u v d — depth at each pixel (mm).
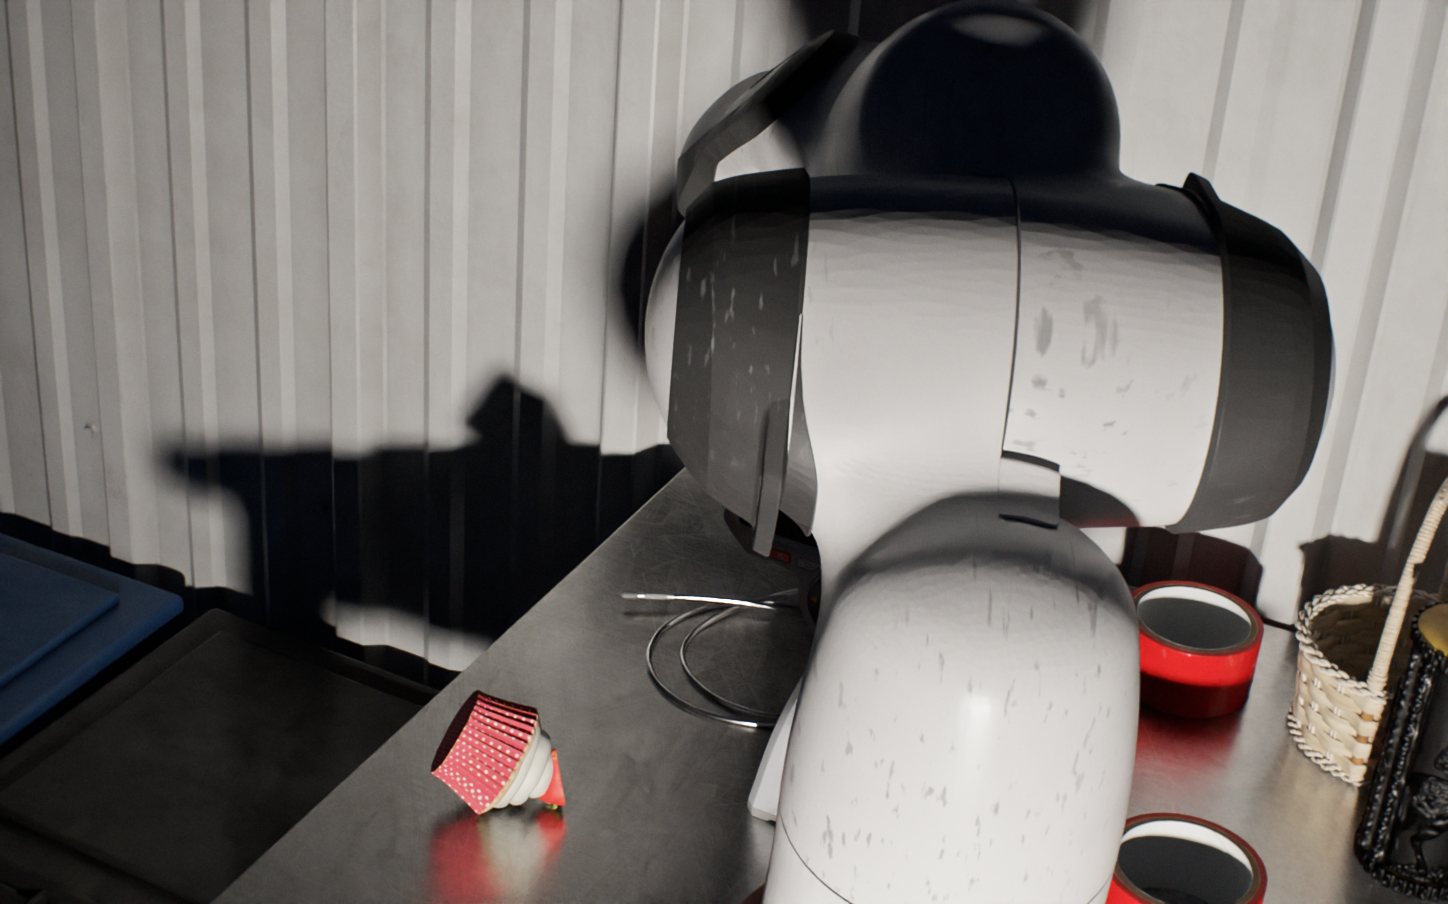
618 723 1321
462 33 1609
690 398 634
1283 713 1377
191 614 2015
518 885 1177
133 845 1594
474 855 1197
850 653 608
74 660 1824
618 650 1394
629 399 1657
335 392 1791
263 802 1652
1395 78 1296
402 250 1724
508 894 1169
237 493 1921
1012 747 591
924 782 599
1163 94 1388
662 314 645
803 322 621
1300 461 635
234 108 1742
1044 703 587
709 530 1542
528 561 1789
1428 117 1316
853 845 621
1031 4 1397
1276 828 1266
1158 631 1433
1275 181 1378
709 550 1517
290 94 1711
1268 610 1483
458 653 1875
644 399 1659
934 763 596
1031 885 615
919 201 636
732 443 630
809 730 631
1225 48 1356
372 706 1777
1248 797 1293
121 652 1857
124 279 1861
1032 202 638
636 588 1465
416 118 1665
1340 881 1224
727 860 1208
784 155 853
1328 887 1218
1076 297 618
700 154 1011
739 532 1200
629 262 1605
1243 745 1342
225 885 1561
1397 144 1313
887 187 643
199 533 1955
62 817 1617
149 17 1744
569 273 1659
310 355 1814
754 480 633
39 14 1796
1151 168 1413
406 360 1769
